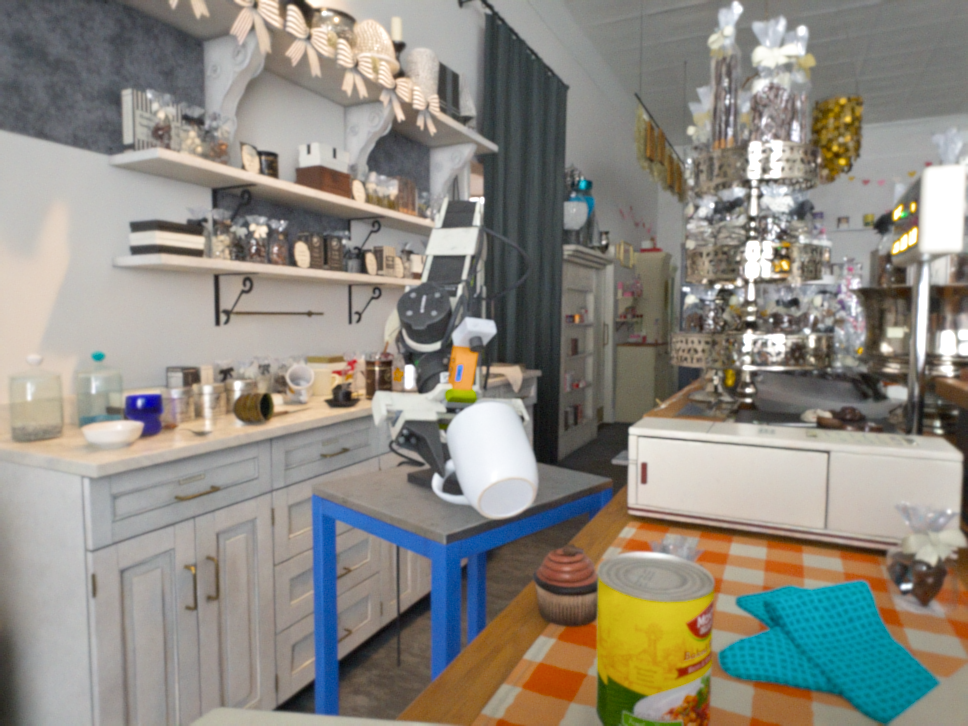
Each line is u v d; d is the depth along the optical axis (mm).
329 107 2646
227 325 2201
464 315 689
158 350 1962
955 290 989
